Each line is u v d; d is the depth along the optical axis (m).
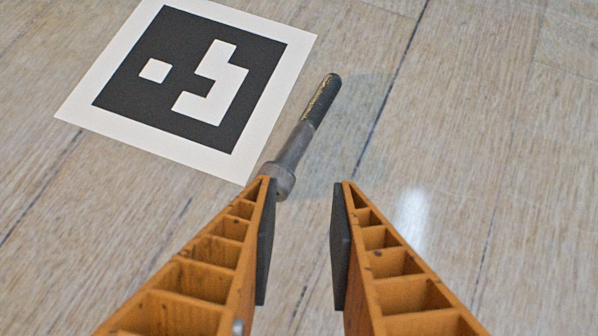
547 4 0.259
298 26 0.242
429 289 0.075
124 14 0.240
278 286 0.179
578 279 0.186
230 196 0.196
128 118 0.211
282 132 0.212
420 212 0.197
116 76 0.221
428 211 0.197
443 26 0.247
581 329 0.177
